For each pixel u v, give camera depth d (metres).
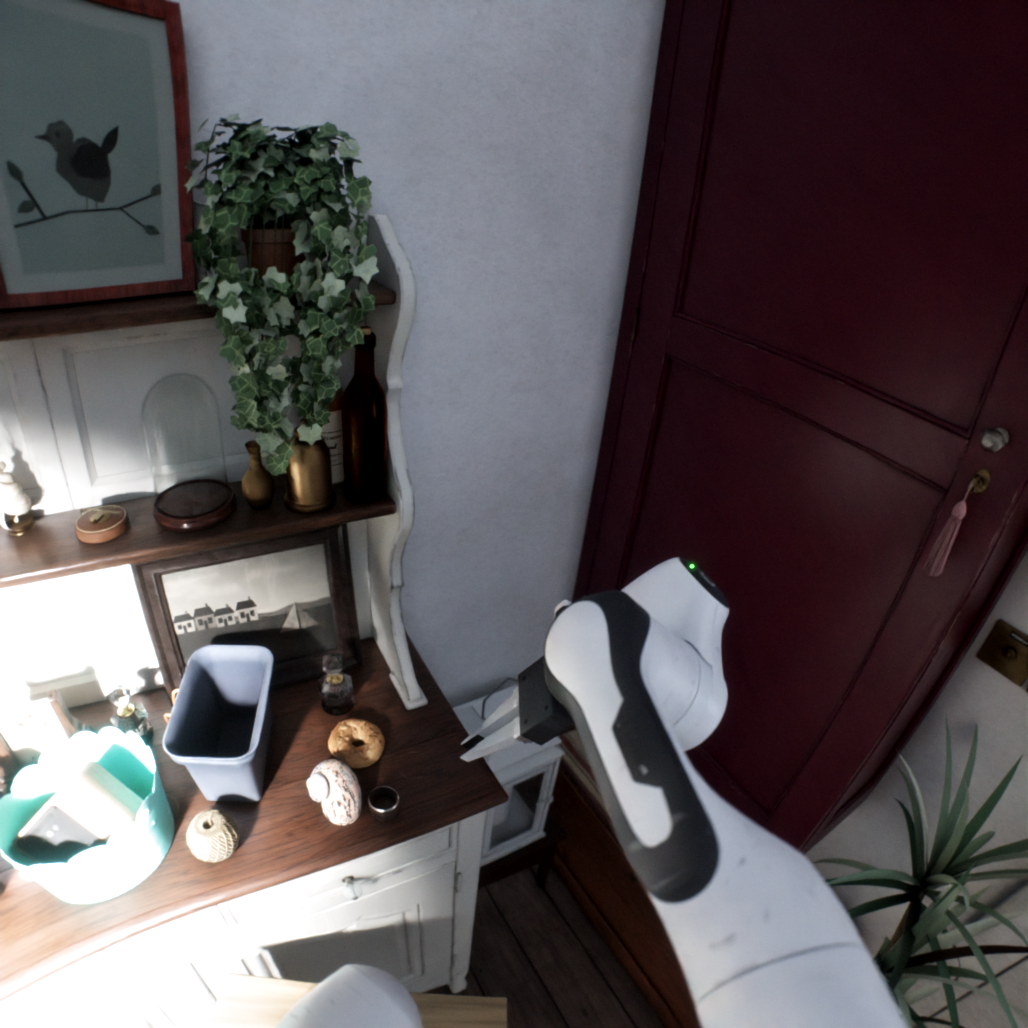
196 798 0.729
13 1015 0.549
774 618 0.899
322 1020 0.360
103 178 0.531
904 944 0.760
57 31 0.475
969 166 0.526
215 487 0.751
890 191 0.606
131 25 0.500
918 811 0.883
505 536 1.197
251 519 0.728
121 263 0.569
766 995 0.249
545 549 1.274
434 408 0.979
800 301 0.760
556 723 0.600
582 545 1.327
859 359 0.700
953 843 0.757
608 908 1.423
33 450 0.635
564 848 1.590
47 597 0.730
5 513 0.629
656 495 1.102
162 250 0.589
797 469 0.821
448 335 0.928
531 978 1.342
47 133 0.493
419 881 0.866
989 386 0.553
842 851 1.146
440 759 0.864
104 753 0.681
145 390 0.693
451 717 0.945
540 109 0.812
